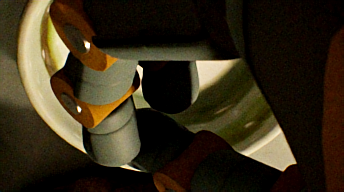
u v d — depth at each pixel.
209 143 0.175
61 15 0.131
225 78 0.266
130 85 0.153
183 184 0.169
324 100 0.075
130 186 0.301
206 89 0.270
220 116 0.274
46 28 0.247
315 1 0.077
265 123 0.264
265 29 0.082
